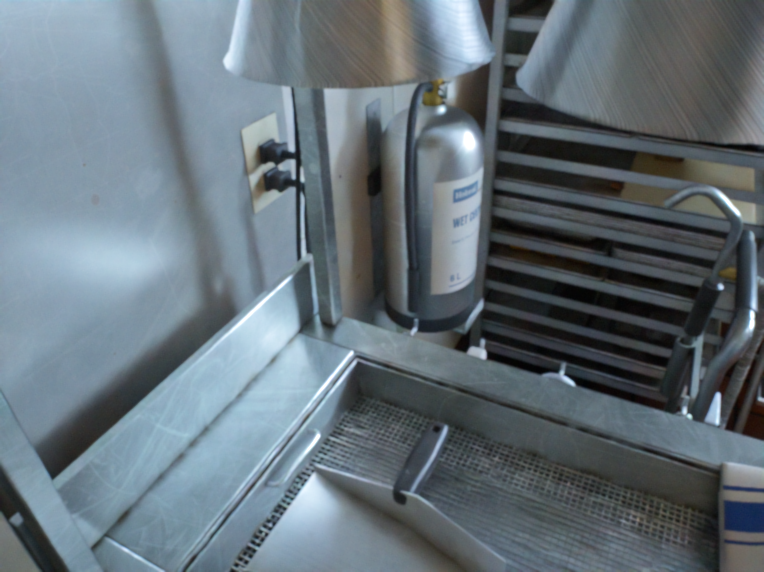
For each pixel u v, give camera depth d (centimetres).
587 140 133.4
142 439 57.3
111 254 60.0
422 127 93.6
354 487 65.2
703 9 21.5
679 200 101.8
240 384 70.3
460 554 57.9
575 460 67.3
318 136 65.4
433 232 100.6
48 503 44.0
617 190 146.7
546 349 179.2
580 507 69.0
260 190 79.1
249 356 70.6
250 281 82.8
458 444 71.6
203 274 73.6
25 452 41.1
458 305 111.5
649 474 63.3
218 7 64.7
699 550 59.0
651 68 22.7
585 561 58.5
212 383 65.3
